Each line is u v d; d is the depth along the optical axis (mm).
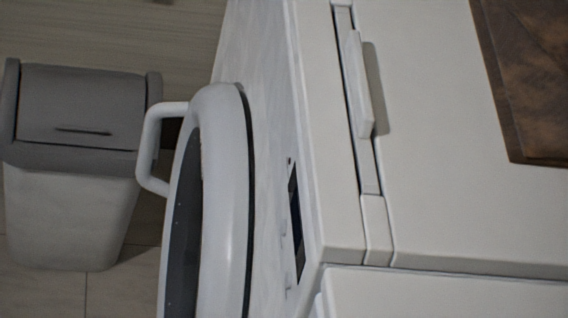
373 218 1097
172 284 1747
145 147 1714
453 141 1183
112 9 2216
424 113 1202
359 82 1181
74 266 2192
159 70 2315
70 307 2152
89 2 2203
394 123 1184
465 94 1232
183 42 2275
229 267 1370
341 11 1287
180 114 1670
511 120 1214
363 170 1138
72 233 2127
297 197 1162
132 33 2254
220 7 2229
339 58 1251
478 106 1223
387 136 1171
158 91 2018
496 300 1060
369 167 1142
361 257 1080
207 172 1425
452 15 1313
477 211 1126
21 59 2278
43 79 1996
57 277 2189
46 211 2082
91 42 2262
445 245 1091
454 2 1329
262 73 1420
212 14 2238
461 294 1057
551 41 1290
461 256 1088
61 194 2053
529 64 1270
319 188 1109
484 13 1317
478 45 1287
